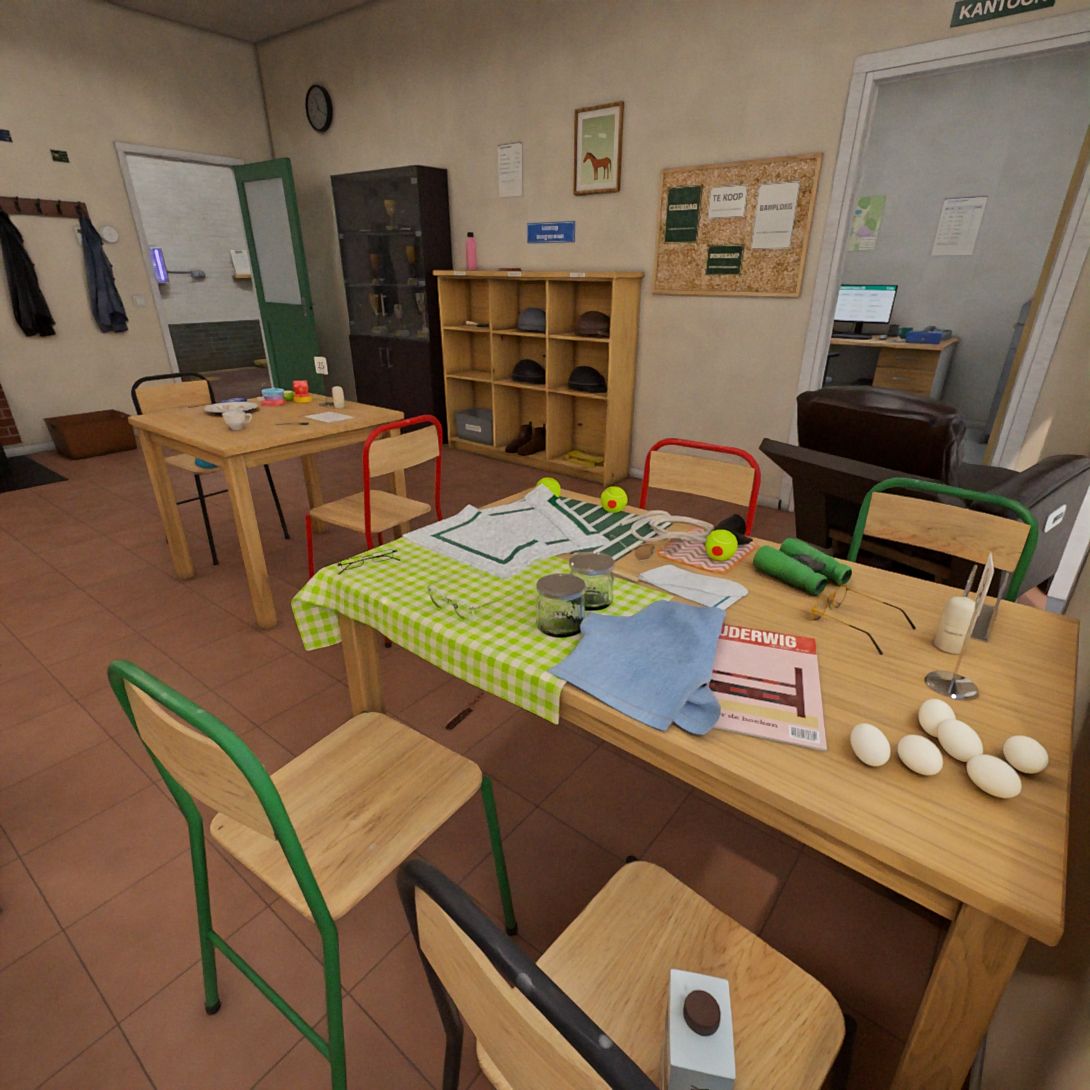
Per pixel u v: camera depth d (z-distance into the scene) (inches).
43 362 187.87
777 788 30.49
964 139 200.32
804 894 57.99
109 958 52.95
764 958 34.75
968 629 36.33
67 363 192.26
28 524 139.77
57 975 51.81
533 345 178.24
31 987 51.03
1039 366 111.51
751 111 126.51
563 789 69.26
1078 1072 26.31
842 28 113.82
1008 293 205.35
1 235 171.21
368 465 84.31
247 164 207.53
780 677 38.34
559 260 164.43
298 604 52.86
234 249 334.58
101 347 197.77
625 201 148.34
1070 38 97.74
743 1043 31.05
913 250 216.94
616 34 137.89
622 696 36.72
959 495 60.44
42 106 174.49
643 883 38.81
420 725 78.86
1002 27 101.54
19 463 181.44
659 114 137.51
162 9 183.49
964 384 220.07
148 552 126.37
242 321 346.81
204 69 200.82
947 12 104.99
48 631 99.36
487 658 41.05
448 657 43.41
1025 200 196.15
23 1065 46.25
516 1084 21.84
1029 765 30.65
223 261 331.89
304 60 198.39
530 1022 19.72
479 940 20.30
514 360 181.26
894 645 41.98
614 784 69.94
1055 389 111.38
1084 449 111.61
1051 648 41.76
